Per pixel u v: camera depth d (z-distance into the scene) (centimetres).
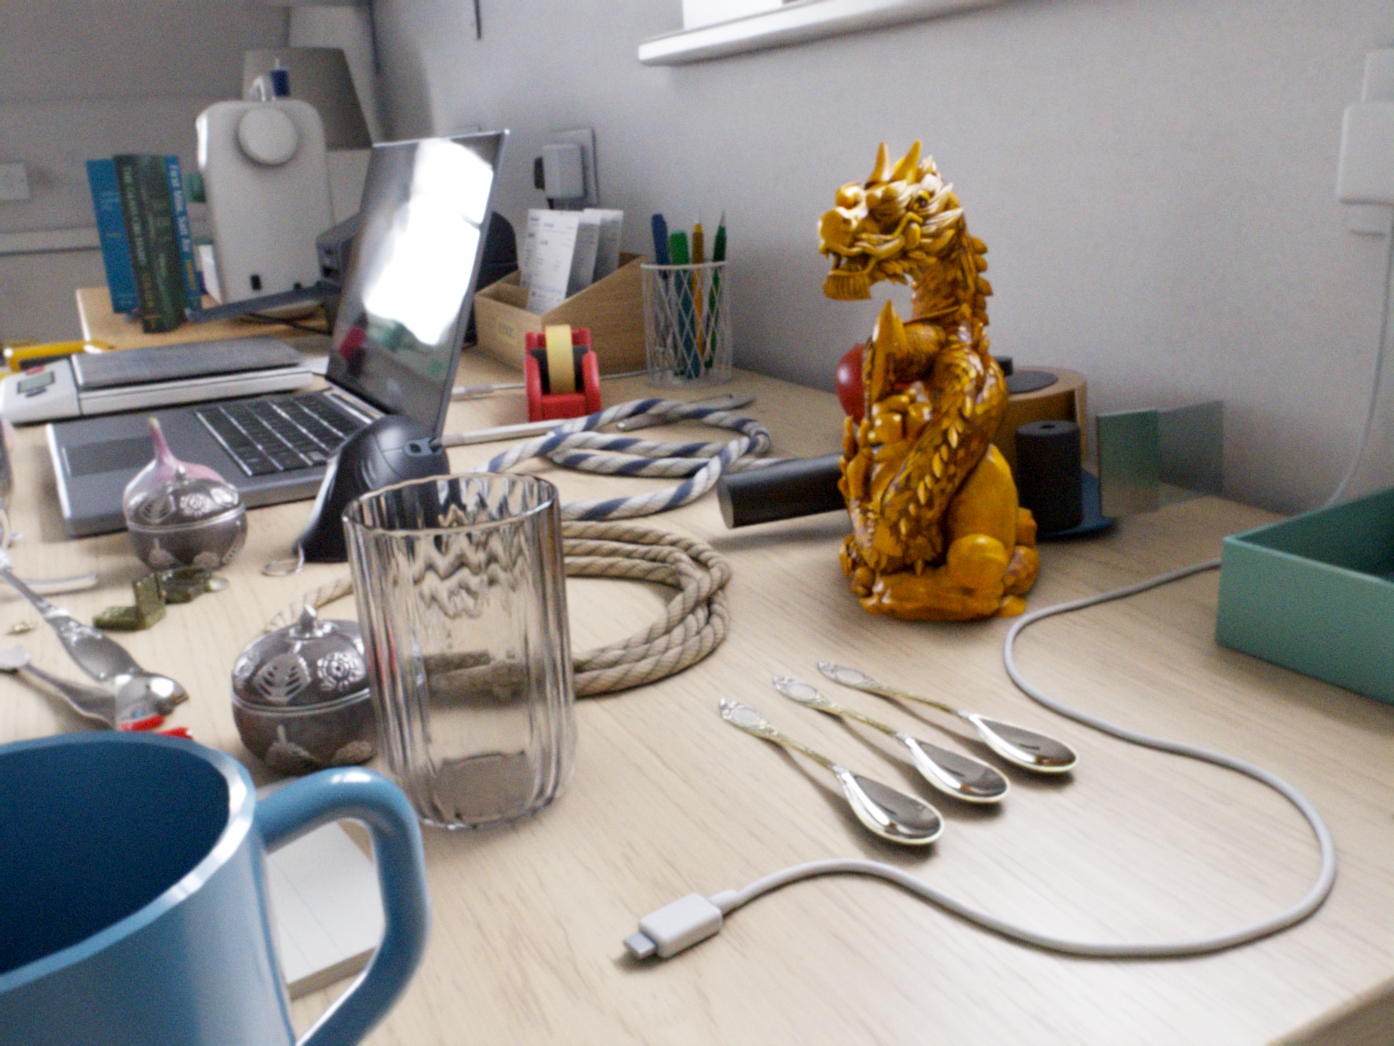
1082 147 74.7
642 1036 28.3
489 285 138.5
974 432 50.7
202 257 194.0
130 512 61.6
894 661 48.2
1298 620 45.0
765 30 97.9
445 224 83.0
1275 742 40.5
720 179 115.9
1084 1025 28.0
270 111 160.1
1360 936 30.6
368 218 100.2
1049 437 59.0
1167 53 67.9
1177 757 39.8
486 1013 29.3
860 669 47.6
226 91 303.1
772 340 112.5
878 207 48.3
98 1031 16.1
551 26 146.4
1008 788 37.2
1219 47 64.9
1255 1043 27.2
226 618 56.2
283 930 31.9
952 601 51.2
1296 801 36.5
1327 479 63.6
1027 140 78.8
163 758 21.7
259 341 123.5
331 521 63.5
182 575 61.0
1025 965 30.1
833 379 104.4
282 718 39.6
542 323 110.7
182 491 61.9
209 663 51.1
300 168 165.8
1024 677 46.2
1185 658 47.2
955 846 35.3
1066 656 47.9
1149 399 73.5
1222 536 61.3
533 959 31.2
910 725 42.8
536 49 152.0
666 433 89.6
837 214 47.1
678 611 50.9
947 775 39.1
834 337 103.1
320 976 30.4
